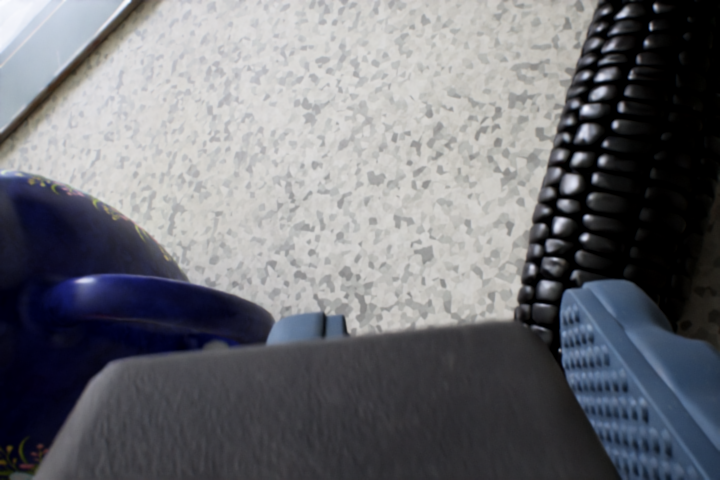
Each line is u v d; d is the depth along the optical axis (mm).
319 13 333
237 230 324
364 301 291
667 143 217
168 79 363
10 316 223
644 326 135
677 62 223
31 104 395
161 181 349
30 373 228
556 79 279
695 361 119
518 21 291
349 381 54
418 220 289
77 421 53
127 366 60
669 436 106
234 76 345
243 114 338
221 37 354
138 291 210
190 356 61
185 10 369
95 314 211
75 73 392
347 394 52
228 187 332
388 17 317
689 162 217
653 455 113
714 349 123
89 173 370
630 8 230
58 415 236
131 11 384
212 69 352
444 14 306
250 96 339
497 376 52
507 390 51
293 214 314
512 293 267
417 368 55
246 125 336
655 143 220
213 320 220
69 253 241
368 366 56
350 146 310
